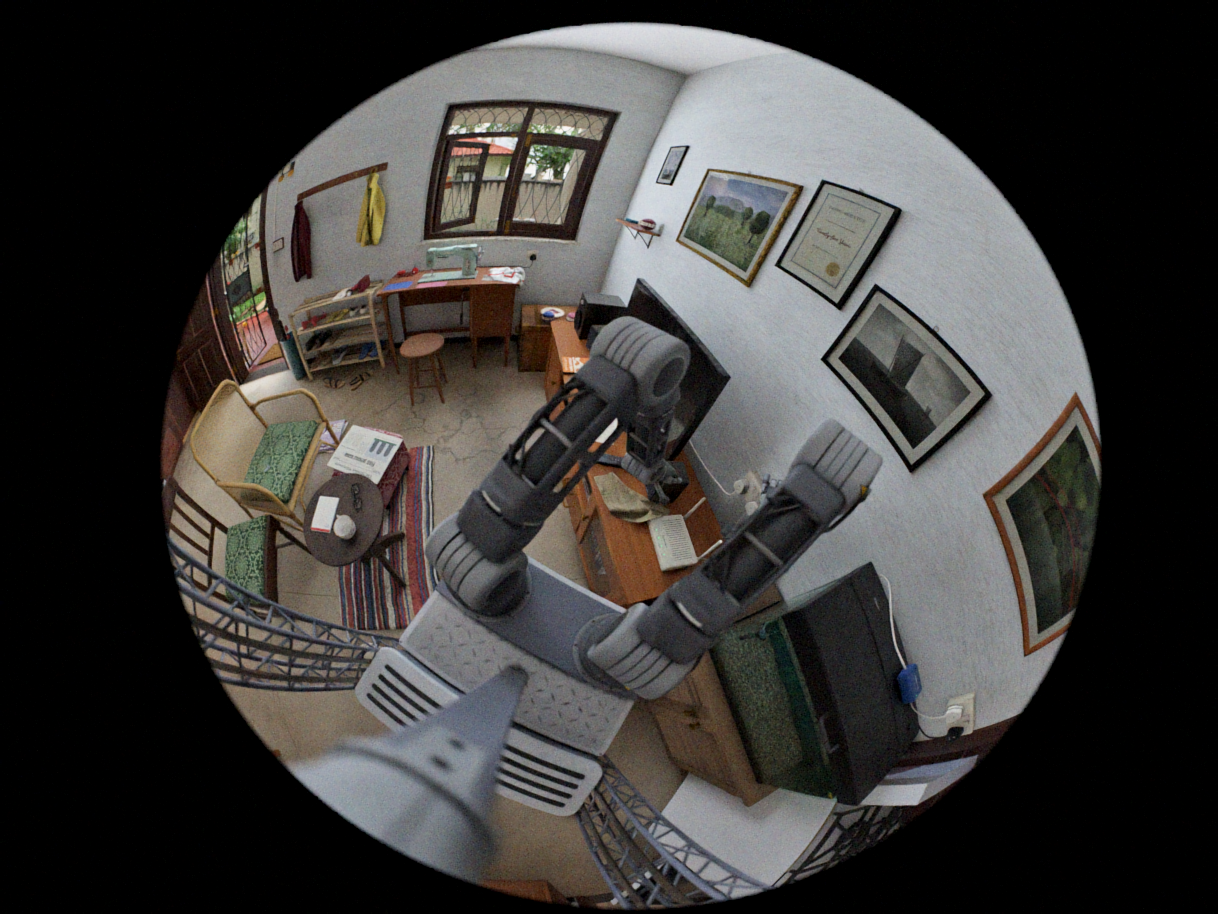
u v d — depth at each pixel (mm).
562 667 443
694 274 1160
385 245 1229
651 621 325
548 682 446
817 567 769
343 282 1259
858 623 448
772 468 934
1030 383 174
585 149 1187
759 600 853
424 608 454
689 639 307
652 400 374
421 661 387
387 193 874
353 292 1273
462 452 1650
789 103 306
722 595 308
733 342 1028
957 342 334
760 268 826
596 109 863
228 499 701
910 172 195
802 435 811
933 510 446
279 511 704
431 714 72
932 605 410
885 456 569
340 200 667
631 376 332
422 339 1519
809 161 451
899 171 223
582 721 410
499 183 3554
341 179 507
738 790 435
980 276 206
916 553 480
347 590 952
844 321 609
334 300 1174
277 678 89
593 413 348
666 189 1192
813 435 306
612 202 1593
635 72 515
